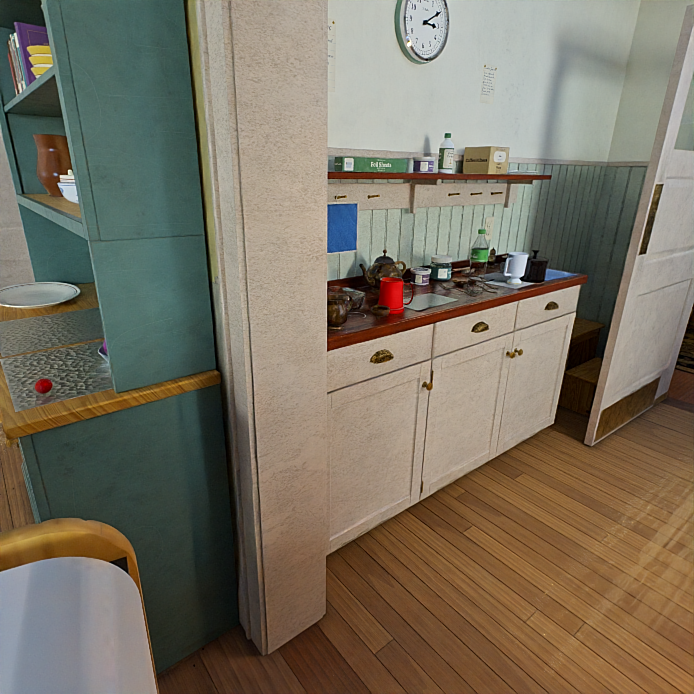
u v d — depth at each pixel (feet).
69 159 5.576
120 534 1.289
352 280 6.210
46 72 3.350
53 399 3.385
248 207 3.149
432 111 6.317
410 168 6.363
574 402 9.425
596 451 8.105
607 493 7.046
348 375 4.750
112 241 3.170
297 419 3.970
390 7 5.459
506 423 7.195
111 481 3.599
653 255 7.455
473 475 7.392
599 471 7.562
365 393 4.990
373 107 5.706
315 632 4.845
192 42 3.211
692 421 9.169
